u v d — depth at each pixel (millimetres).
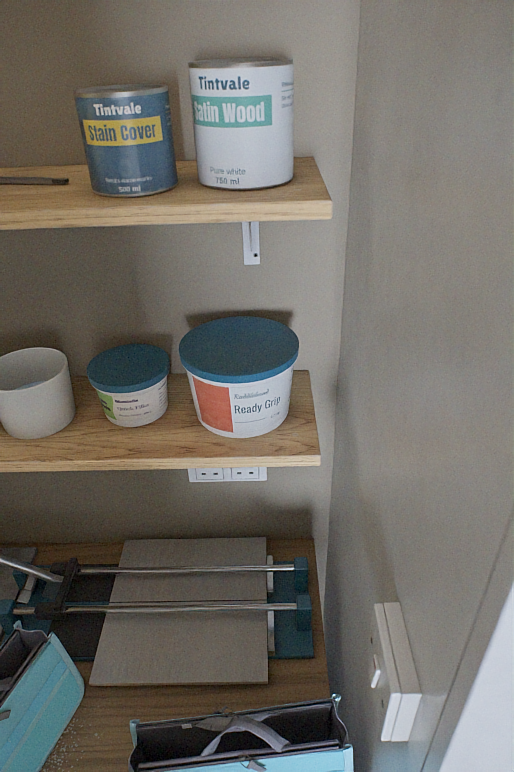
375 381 598
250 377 689
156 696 886
